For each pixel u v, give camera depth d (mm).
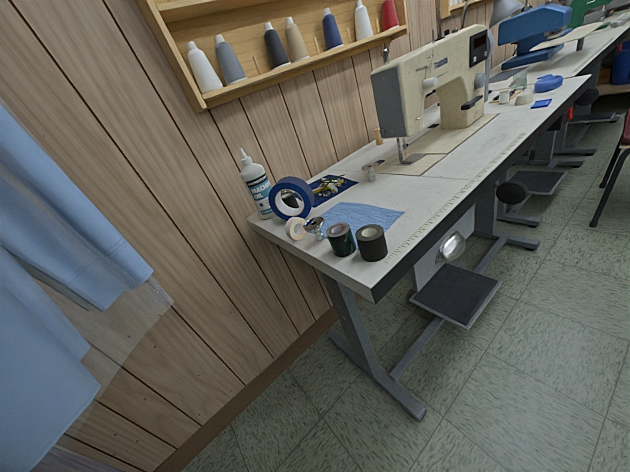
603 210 1294
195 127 696
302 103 871
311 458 843
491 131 732
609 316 897
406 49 1103
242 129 772
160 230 708
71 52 526
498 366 883
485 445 732
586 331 882
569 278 1059
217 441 986
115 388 741
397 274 420
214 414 979
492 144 659
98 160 594
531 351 887
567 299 992
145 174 655
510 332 961
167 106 646
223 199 791
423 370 952
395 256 426
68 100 541
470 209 548
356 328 794
